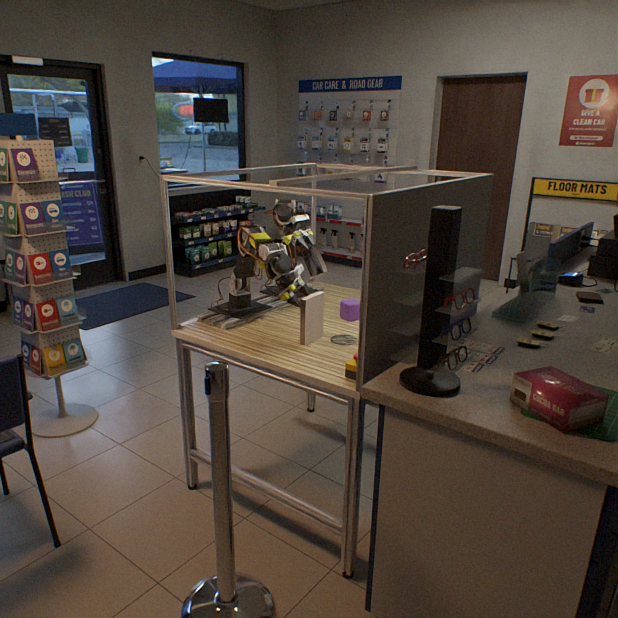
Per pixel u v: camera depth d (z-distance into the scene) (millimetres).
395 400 1479
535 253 5391
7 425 1954
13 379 1906
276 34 6744
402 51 5818
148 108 5585
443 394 1483
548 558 1341
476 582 1495
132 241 5788
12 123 2556
